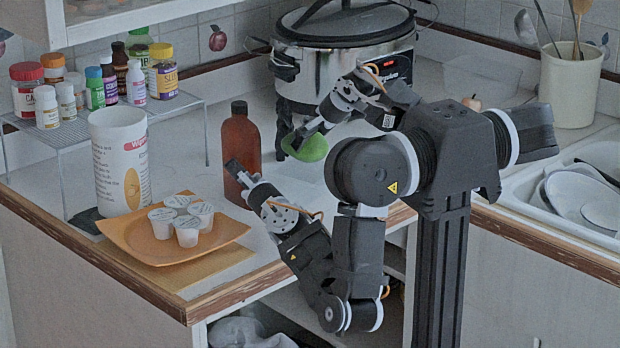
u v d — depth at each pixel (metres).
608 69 2.442
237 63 2.541
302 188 2.117
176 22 2.396
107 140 1.897
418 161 1.585
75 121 2.265
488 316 2.149
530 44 2.302
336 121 2.016
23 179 2.158
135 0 1.988
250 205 1.795
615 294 1.891
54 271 2.105
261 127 2.398
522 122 1.677
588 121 2.388
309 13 2.381
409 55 2.421
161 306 1.782
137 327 1.916
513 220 1.992
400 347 2.532
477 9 2.668
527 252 2.014
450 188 1.625
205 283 1.792
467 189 1.643
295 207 1.732
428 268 1.738
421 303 1.783
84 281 2.019
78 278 2.034
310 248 1.671
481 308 2.153
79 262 2.009
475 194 2.091
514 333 2.110
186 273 1.814
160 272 1.817
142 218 1.951
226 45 2.524
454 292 1.758
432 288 1.741
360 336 2.574
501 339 2.143
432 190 1.610
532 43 2.296
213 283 1.792
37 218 2.036
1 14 1.929
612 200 2.177
